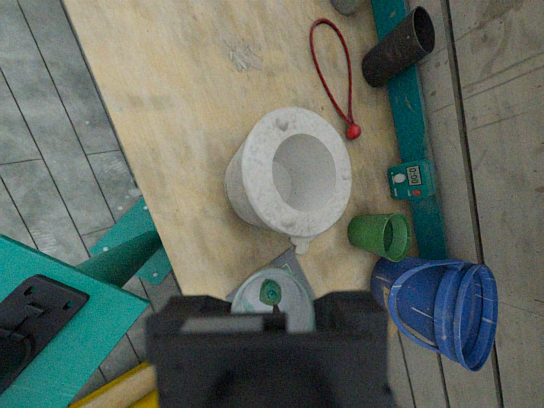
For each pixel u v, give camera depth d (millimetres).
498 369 420
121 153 853
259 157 146
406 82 382
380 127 404
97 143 815
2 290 216
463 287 252
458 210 389
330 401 64
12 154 701
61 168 762
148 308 898
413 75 368
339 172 187
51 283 228
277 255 283
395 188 407
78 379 245
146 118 206
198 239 231
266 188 149
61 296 231
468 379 487
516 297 354
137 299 276
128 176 865
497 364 419
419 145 397
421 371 618
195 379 72
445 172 388
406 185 384
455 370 511
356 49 369
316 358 70
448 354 263
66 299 233
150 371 737
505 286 362
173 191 218
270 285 219
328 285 331
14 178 703
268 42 278
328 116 333
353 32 365
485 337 306
